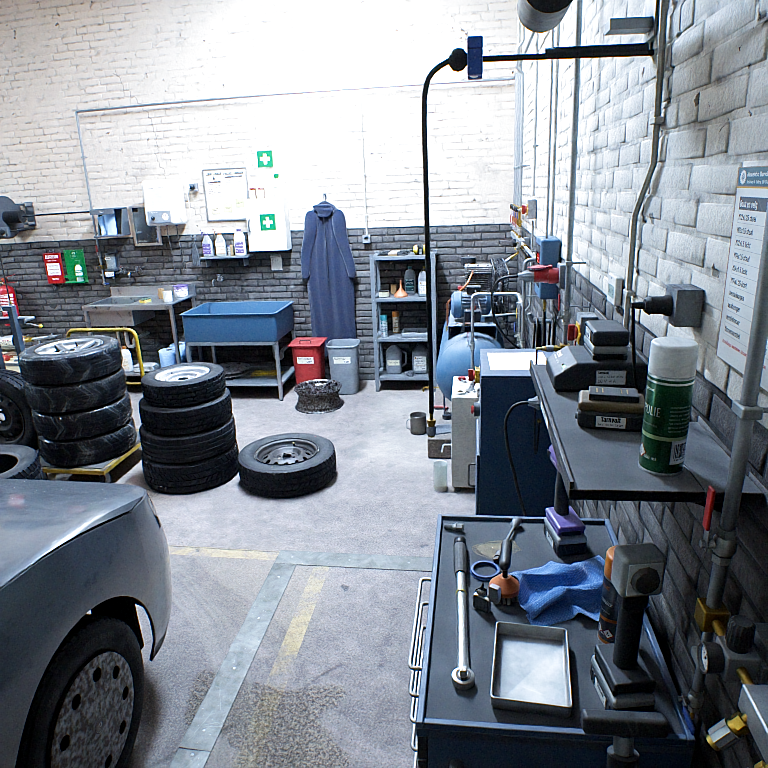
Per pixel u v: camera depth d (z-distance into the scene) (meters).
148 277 5.843
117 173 5.558
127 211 5.661
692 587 1.103
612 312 1.757
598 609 1.272
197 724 2.097
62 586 1.591
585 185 2.163
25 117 5.508
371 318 5.658
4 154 5.650
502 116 4.953
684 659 1.122
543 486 2.528
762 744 0.651
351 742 2.013
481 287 4.718
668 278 1.251
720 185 0.979
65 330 6.158
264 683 2.279
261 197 5.361
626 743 0.692
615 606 1.134
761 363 0.725
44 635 1.503
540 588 1.349
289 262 5.599
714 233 1.008
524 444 2.480
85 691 1.684
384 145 5.159
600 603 1.287
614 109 1.708
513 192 4.818
